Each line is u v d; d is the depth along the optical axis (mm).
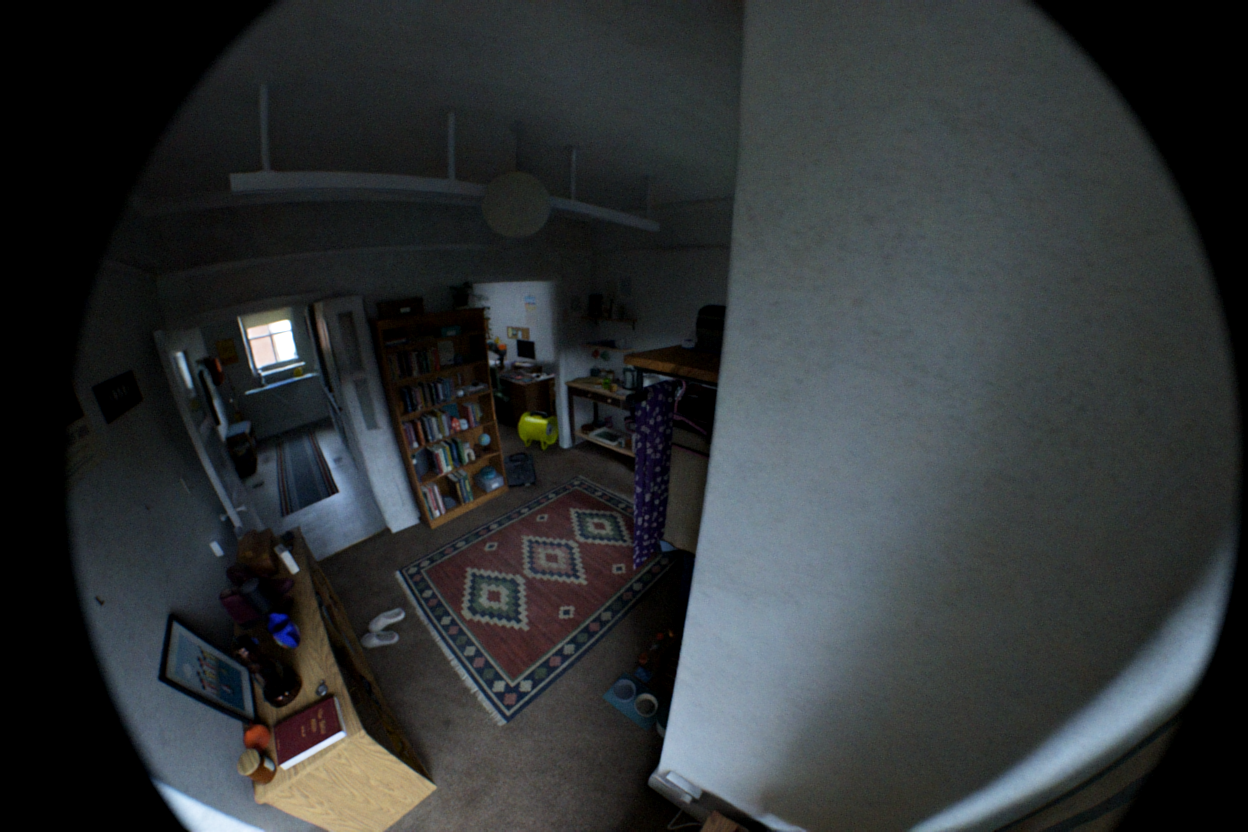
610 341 3710
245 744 528
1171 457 142
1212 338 98
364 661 1479
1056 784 253
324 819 619
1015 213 179
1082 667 225
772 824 788
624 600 2259
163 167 556
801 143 260
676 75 907
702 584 566
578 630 2016
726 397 421
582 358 4101
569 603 2203
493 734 1384
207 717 485
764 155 284
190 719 418
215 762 414
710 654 625
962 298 234
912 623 360
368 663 1576
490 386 2866
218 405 3296
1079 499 210
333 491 3101
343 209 1647
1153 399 146
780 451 402
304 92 611
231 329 3405
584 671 1771
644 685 1717
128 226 576
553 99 1061
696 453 997
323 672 854
